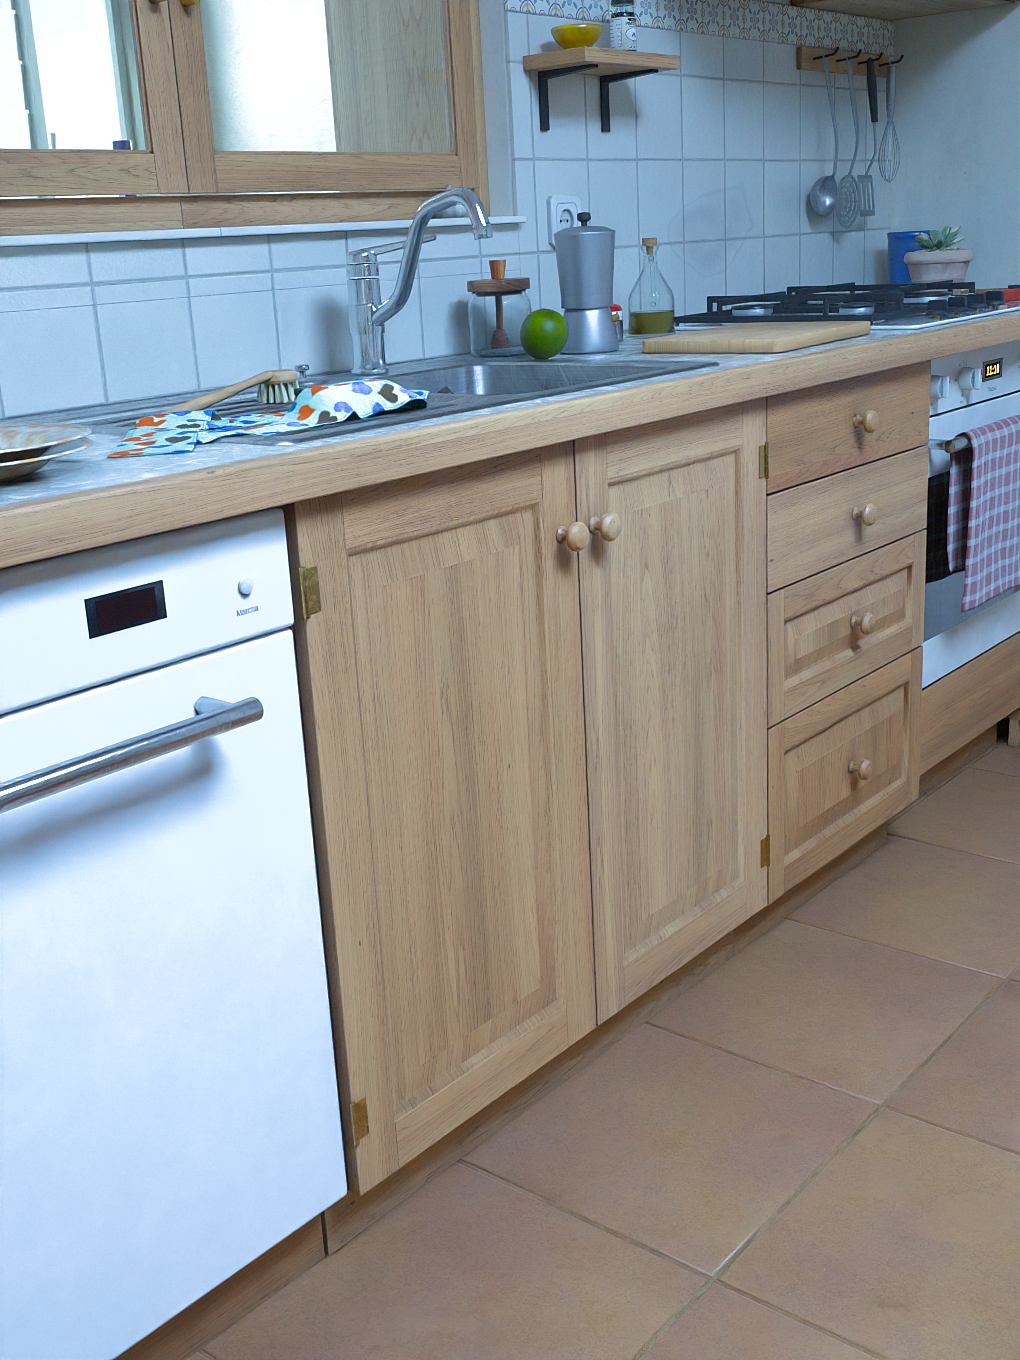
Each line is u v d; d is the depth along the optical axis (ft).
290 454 4.372
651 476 5.984
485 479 5.159
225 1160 4.702
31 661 3.883
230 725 4.199
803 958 7.397
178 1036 4.476
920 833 8.807
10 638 3.826
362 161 7.295
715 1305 5.056
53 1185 4.197
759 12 9.574
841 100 10.549
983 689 9.359
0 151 5.838
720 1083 6.361
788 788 7.270
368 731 4.922
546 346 7.145
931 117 10.984
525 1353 4.886
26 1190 4.128
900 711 8.151
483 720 5.347
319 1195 5.067
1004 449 8.461
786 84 9.956
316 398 5.247
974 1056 6.458
